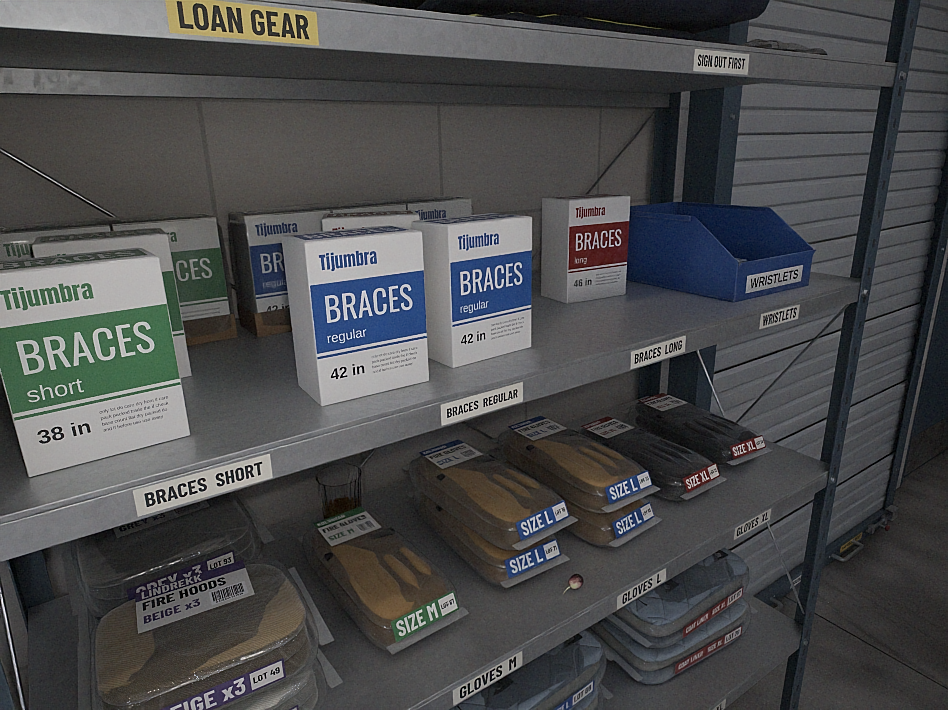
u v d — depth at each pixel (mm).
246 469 549
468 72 932
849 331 1185
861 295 1127
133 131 863
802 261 1076
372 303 634
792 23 1579
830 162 1819
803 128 1717
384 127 1067
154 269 525
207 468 530
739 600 1355
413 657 809
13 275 469
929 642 2006
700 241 1031
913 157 2105
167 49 665
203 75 876
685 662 1239
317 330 610
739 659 1300
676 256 1078
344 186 1052
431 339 758
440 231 696
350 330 628
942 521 2636
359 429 605
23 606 891
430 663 799
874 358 2266
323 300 605
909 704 1788
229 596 712
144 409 546
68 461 520
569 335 850
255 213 858
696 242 1038
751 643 1340
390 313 648
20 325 479
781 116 1647
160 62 754
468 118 1155
